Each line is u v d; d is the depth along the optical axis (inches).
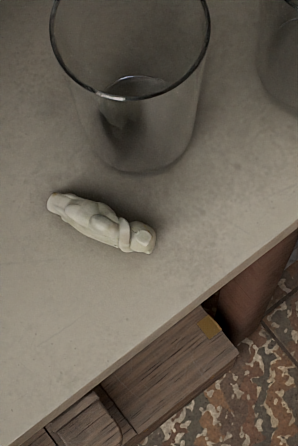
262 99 20.65
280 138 20.44
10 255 19.77
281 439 48.06
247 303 38.48
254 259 20.46
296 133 20.47
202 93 20.68
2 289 19.60
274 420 48.29
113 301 19.55
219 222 19.97
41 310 19.49
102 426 39.85
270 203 20.08
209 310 49.64
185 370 43.13
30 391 19.09
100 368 19.21
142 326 19.43
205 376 43.07
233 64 20.85
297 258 50.13
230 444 47.98
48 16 21.10
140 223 19.22
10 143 20.37
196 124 20.50
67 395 19.08
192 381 43.01
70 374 19.18
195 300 19.65
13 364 19.22
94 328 19.41
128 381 42.99
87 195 20.10
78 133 20.44
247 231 19.93
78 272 19.69
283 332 49.38
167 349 43.35
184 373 43.09
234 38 21.00
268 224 19.97
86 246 19.83
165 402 42.77
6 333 19.37
